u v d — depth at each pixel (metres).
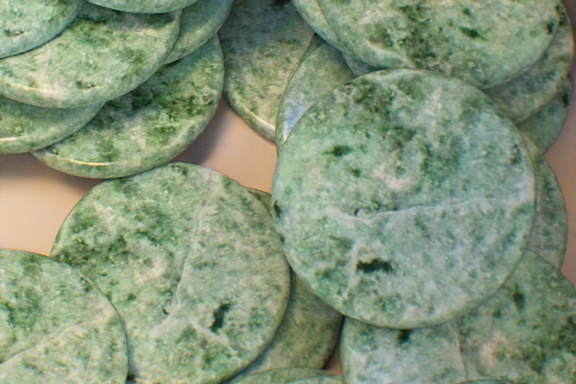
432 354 0.310
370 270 0.308
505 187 0.304
